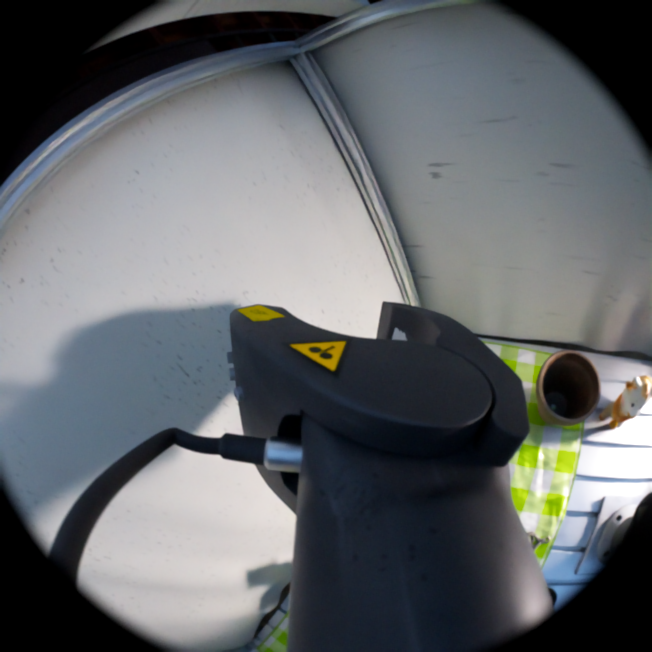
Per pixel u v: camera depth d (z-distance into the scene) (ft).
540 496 0.812
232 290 0.675
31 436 0.246
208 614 0.555
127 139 0.361
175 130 0.453
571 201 0.640
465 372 0.233
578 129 0.403
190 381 0.618
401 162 0.952
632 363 0.818
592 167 0.470
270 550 0.902
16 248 0.219
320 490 0.170
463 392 0.203
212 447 0.233
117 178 0.380
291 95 0.705
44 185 0.225
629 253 0.556
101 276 0.409
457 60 0.466
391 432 0.176
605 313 0.854
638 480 0.446
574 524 0.588
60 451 0.305
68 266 0.339
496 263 1.102
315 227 0.897
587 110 0.316
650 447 0.485
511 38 0.280
